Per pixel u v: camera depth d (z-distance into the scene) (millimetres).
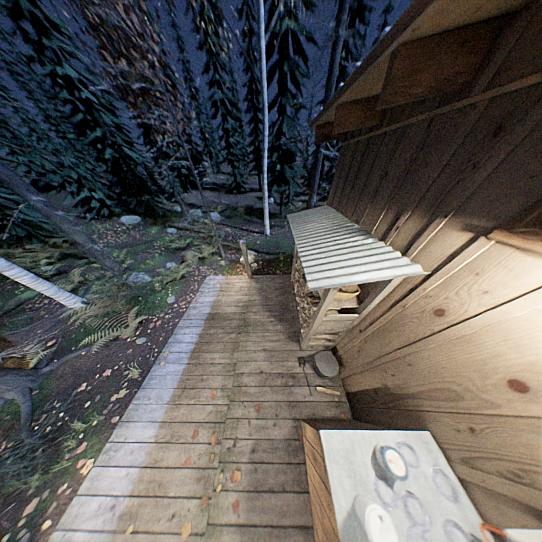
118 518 962
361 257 834
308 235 1247
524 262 402
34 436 1278
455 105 541
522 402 409
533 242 374
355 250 920
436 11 360
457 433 557
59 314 2399
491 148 459
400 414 811
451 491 534
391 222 851
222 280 2999
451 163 562
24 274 1945
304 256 999
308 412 1350
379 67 563
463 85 508
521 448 412
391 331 864
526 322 400
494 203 454
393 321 848
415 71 487
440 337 603
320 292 1228
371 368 1049
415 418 724
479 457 497
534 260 386
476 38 443
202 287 2837
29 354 1708
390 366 875
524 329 403
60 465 1116
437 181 611
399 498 526
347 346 1377
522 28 395
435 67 481
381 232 930
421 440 634
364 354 1128
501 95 437
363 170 1103
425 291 659
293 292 2534
